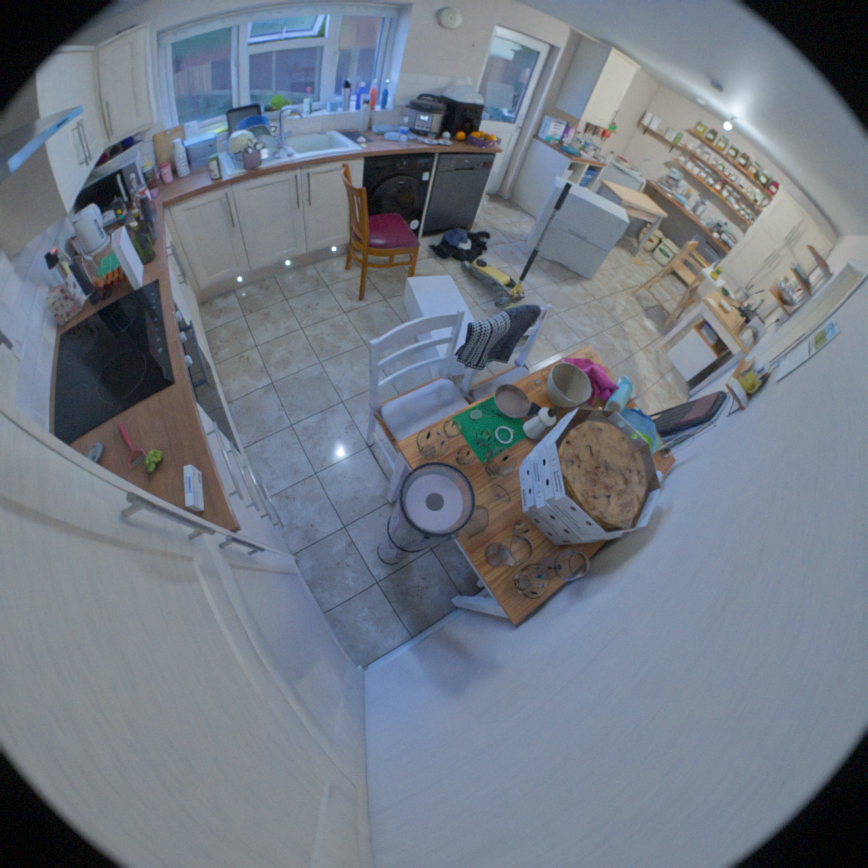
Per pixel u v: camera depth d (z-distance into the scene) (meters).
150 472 0.716
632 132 3.168
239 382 1.876
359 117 1.907
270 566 0.927
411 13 1.166
